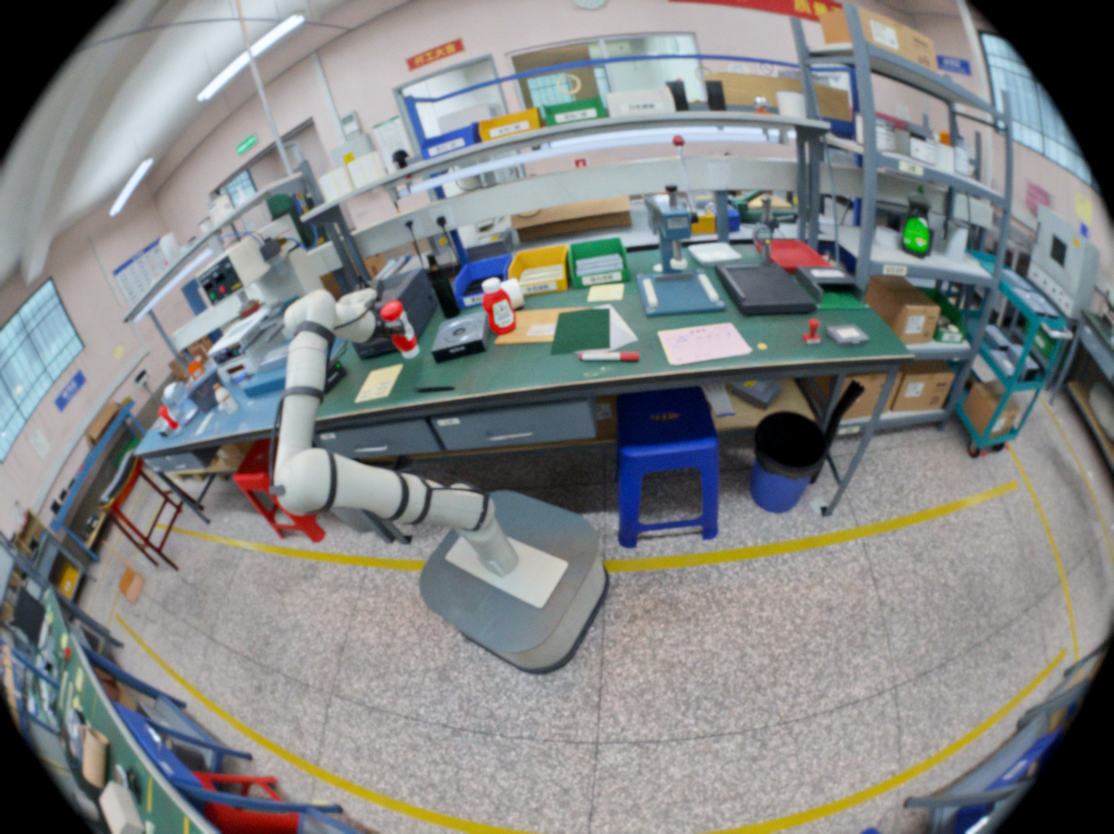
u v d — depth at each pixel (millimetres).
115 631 1369
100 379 2517
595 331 991
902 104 1641
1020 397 1092
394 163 982
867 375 1174
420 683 1137
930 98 1327
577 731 942
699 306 956
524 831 710
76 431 2110
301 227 5643
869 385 1204
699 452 1048
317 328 586
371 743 973
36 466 1432
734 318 915
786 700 826
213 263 938
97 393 2476
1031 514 705
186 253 1079
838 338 753
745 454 1517
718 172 1074
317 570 1571
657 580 1250
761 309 886
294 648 1284
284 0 1074
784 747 718
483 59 2338
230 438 1163
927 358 1007
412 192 1040
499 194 1236
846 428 1323
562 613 957
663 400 1197
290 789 798
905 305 949
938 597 799
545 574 1039
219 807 421
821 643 909
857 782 514
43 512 1460
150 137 1684
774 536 1232
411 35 2080
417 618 1329
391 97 2564
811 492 1302
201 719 984
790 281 935
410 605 1374
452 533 1217
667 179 1132
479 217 1304
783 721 781
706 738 827
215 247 938
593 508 1523
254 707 1068
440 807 790
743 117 730
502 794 816
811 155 906
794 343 798
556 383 878
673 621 1131
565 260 1235
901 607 856
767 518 1290
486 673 1136
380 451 1127
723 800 660
